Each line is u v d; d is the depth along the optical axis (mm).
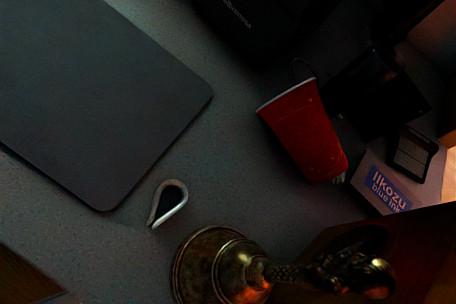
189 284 234
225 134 333
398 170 427
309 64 437
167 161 292
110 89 295
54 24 299
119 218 254
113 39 319
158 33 352
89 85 288
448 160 1804
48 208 237
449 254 168
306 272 134
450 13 540
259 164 335
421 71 574
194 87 337
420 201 393
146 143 287
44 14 299
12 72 264
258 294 195
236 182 314
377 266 105
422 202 421
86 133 268
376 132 403
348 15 548
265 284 183
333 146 313
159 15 364
